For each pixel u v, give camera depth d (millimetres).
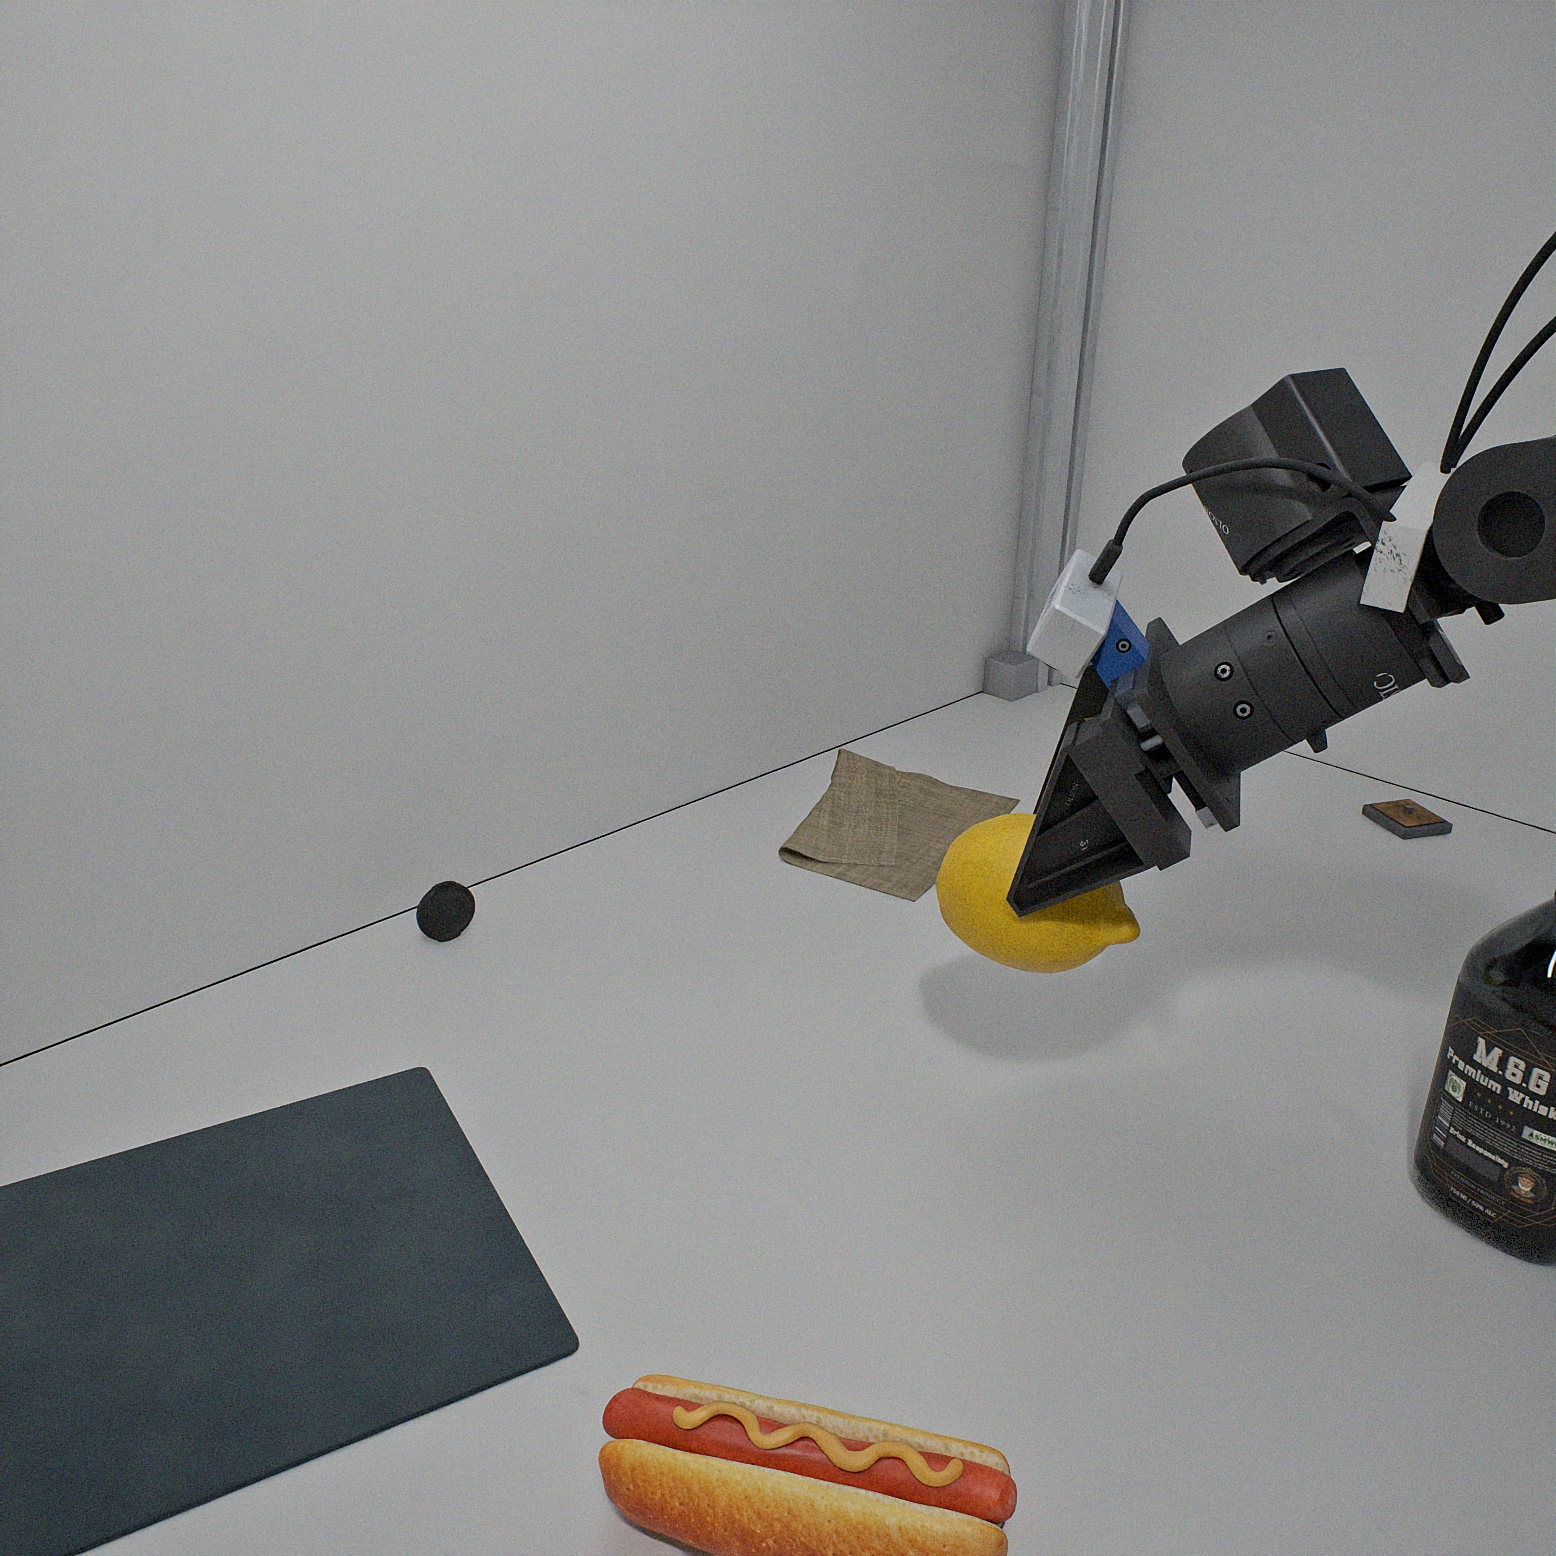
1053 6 1120
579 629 964
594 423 921
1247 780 1156
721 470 1015
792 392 1042
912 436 1156
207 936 832
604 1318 605
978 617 1301
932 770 1164
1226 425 573
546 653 950
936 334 1139
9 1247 634
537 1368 578
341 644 837
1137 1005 840
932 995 846
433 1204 664
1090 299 1212
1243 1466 541
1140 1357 590
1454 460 548
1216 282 1143
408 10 751
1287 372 1122
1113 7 1112
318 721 842
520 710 949
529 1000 834
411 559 854
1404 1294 626
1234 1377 581
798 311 1022
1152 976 871
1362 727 1160
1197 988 859
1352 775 1169
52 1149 701
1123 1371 583
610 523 956
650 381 944
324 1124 718
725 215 947
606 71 848
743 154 942
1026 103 1132
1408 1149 719
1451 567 514
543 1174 690
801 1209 670
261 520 778
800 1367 582
